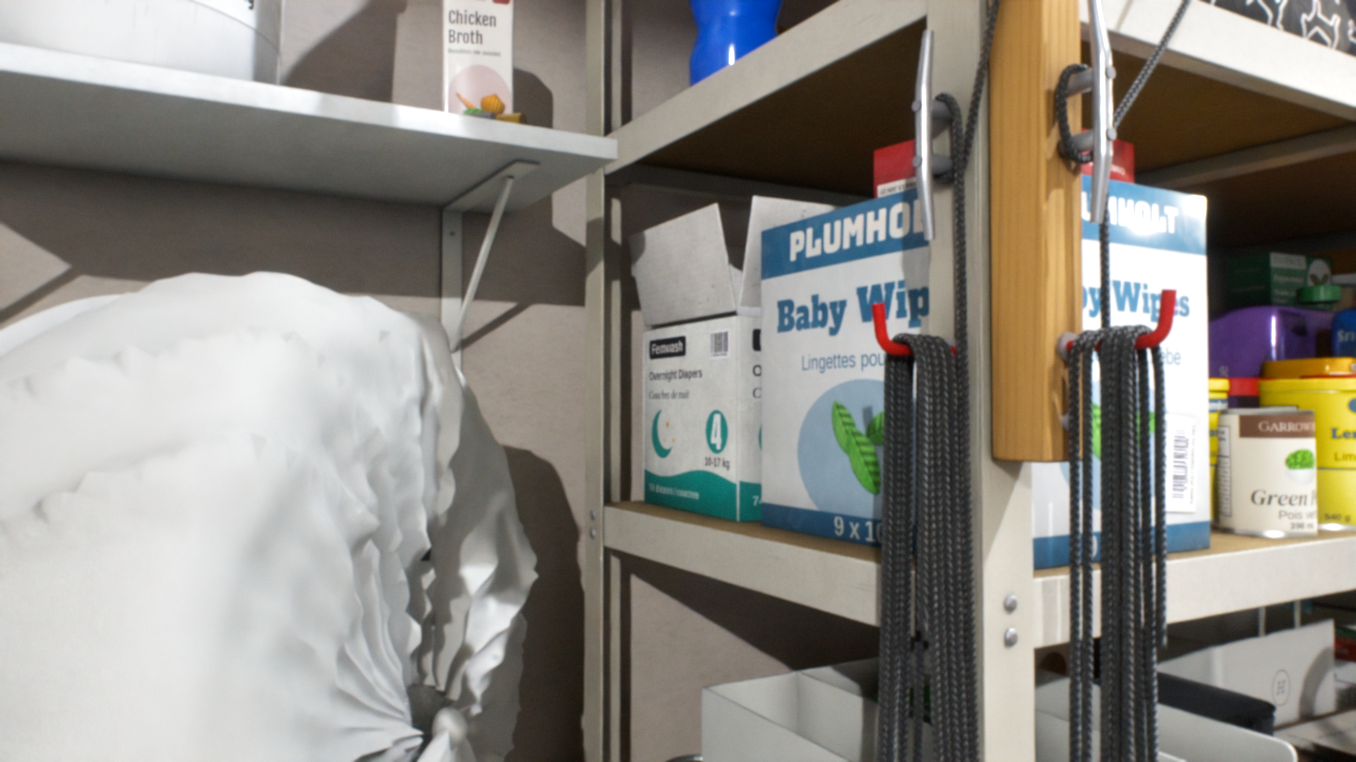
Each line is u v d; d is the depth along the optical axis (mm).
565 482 1187
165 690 406
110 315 563
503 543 856
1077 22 582
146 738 395
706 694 995
